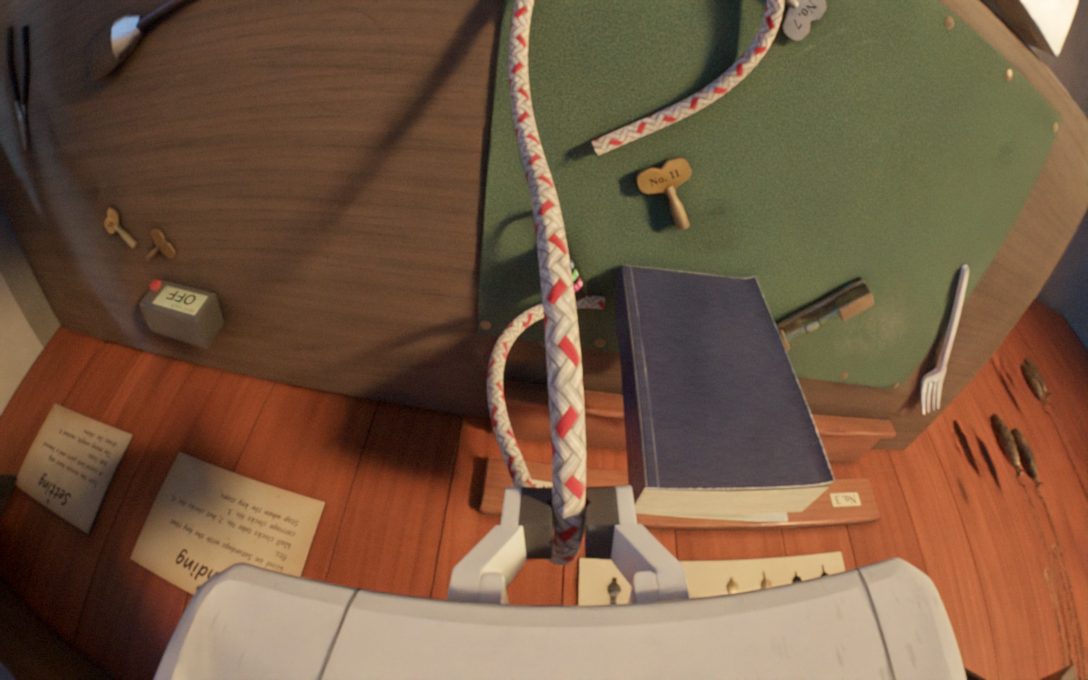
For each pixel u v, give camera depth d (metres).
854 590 0.081
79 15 0.162
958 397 0.641
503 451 0.243
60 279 0.370
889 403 0.439
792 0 0.183
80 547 0.271
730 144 0.261
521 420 0.461
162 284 0.357
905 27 0.179
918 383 0.413
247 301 0.383
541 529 0.123
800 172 0.267
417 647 0.080
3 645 0.077
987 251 0.278
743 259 0.321
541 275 0.140
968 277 0.302
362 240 0.332
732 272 0.330
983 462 0.527
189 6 0.190
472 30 0.225
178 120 0.251
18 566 0.210
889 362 0.387
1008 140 0.204
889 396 0.430
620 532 0.118
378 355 0.424
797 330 0.355
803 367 0.399
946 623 0.064
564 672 0.076
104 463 0.346
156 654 0.236
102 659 0.203
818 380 0.415
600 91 0.246
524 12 0.199
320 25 0.217
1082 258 1.020
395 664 0.076
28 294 0.378
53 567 0.238
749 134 0.254
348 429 0.461
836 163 0.257
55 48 0.173
